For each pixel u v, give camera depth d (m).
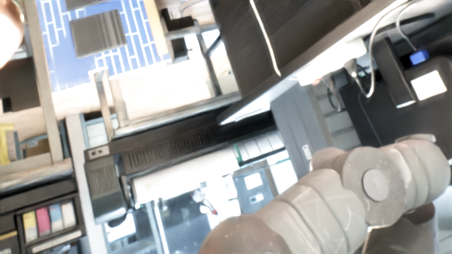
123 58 0.111
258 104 1.400
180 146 1.850
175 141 1.853
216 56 3.643
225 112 1.500
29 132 3.925
